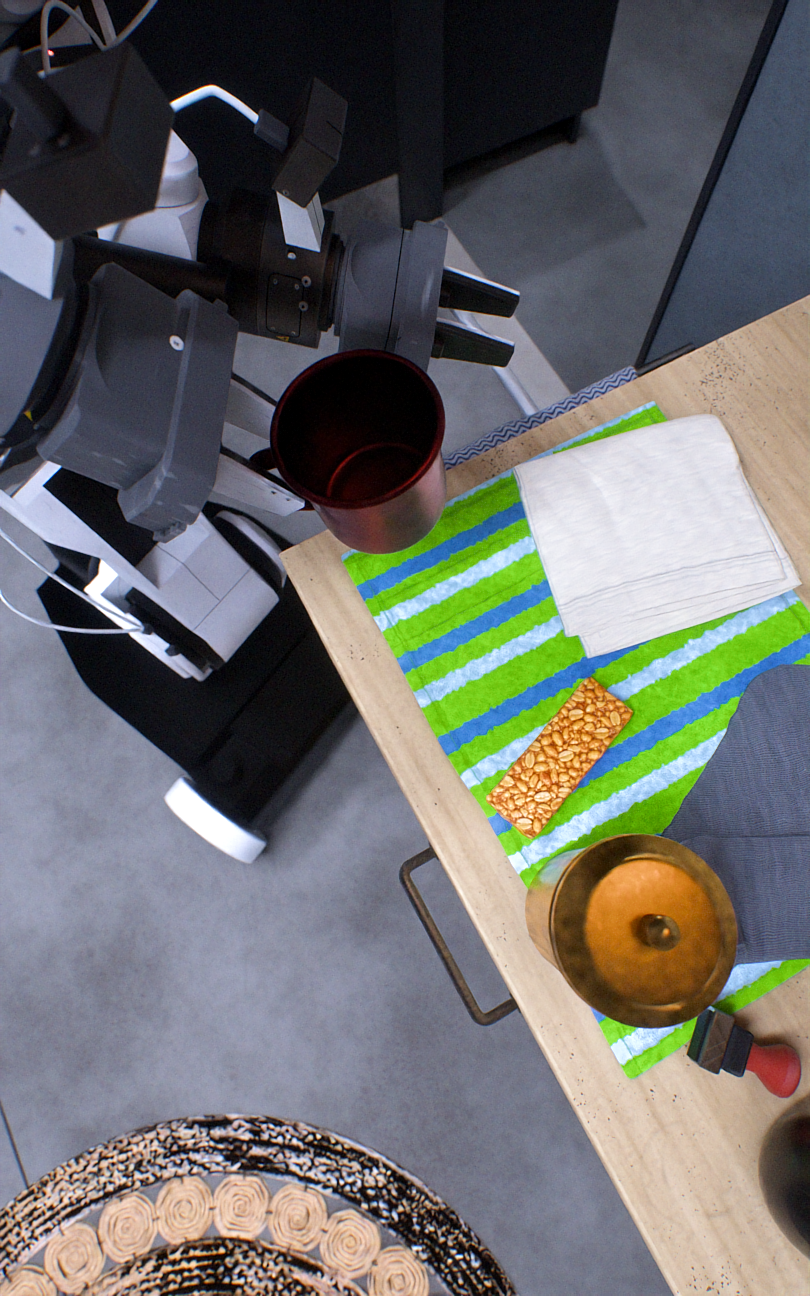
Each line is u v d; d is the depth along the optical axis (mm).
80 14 513
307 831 1349
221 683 1258
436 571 542
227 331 331
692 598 519
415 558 545
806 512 556
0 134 527
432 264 471
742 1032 427
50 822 1358
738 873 459
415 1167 1187
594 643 520
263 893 1317
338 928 1299
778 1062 421
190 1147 1194
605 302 1703
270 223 432
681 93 1909
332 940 1293
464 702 512
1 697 1430
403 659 522
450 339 485
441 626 529
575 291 1713
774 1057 424
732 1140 433
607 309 1697
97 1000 1266
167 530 328
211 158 1335
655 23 1993
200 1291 1133
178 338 313
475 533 551
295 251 437
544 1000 457
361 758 1389
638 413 581
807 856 465
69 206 205
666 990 315
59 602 1306
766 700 502
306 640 1257
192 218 431
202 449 311
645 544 530
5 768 1388
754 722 498
